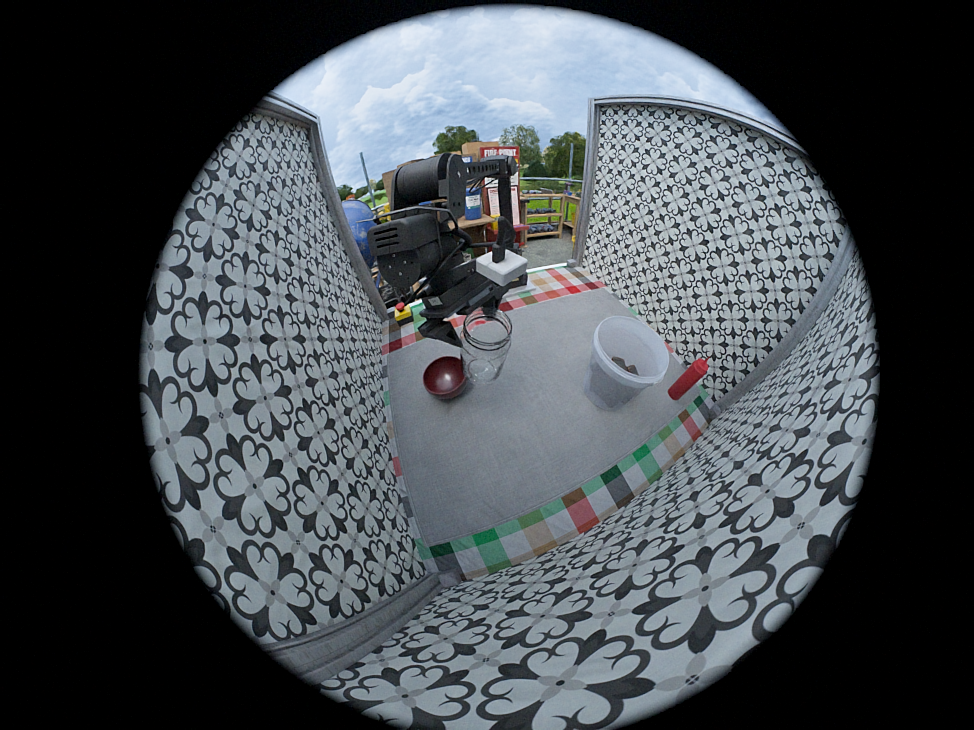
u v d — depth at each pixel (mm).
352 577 146
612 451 493
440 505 432
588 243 894
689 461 363
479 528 402
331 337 376
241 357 113
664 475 418
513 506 432
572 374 634
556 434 530
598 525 377
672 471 398
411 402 595
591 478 458
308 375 265
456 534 392
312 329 301
